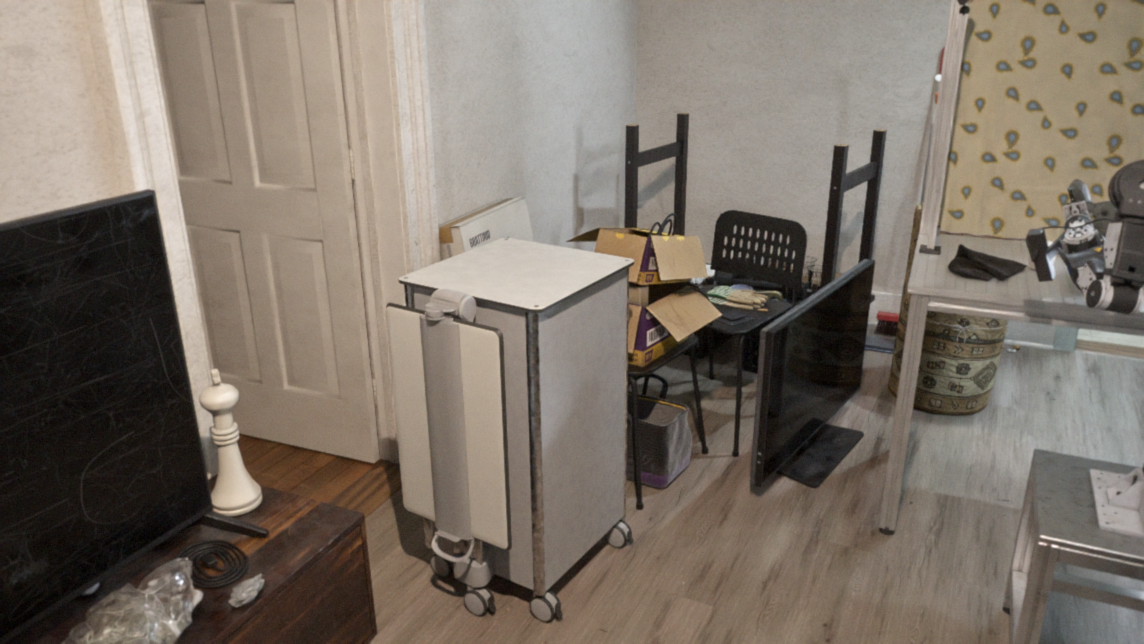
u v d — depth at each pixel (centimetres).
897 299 413.0
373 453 299.7
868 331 414.2
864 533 261.4
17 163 156.6
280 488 287.9
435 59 271.5
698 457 304.5
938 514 270.4
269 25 257.7
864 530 262.8
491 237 293.4
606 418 234.1
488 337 191.4
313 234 277.3
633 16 417.4
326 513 187.7
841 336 305.0
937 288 230.1
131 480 159.4
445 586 239.8
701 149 430.8
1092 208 227.9
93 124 169.0
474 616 228.3
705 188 436.5
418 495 221.8
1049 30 251.8
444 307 197.1
